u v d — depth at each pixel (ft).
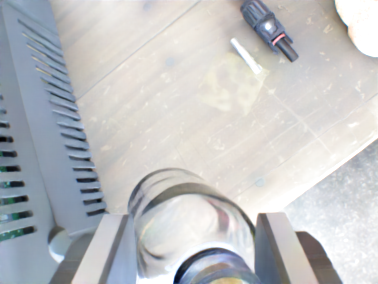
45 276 0.610
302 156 0.893
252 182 0.914
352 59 0.884
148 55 0.993
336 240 3.594
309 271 0.221
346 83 0.883
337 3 0.861
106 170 0.995
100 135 1.006
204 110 0.951
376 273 3.488
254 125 0.922
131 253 0.301
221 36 0.955
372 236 3.524
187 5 0.981
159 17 0.995
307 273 0.219
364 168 3.587
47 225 0.668
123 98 0.999
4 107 0.664
